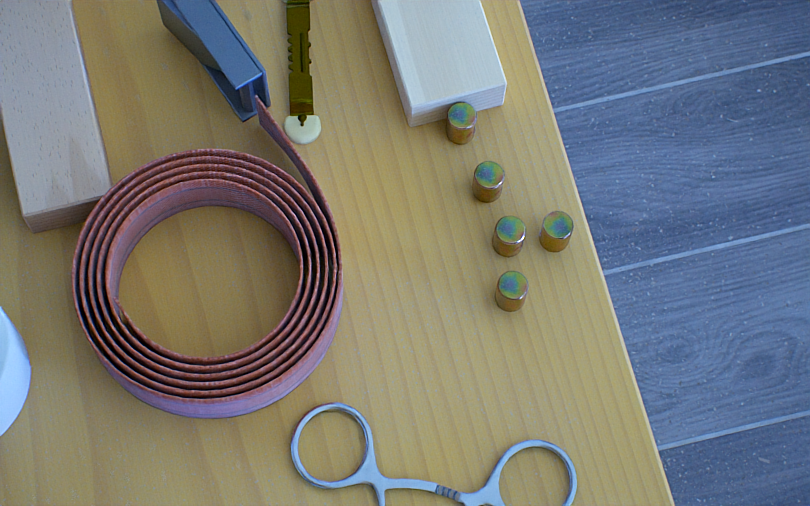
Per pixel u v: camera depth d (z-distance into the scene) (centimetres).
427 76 63.5
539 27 160.9
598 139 156.9
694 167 156.0
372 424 60.8
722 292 151.8
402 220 63.6
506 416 61.0
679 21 161.3
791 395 148.5
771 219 154.3
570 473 60.0
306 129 64.5
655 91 158.7
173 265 62.8
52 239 63.1
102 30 66.2
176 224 63.4
